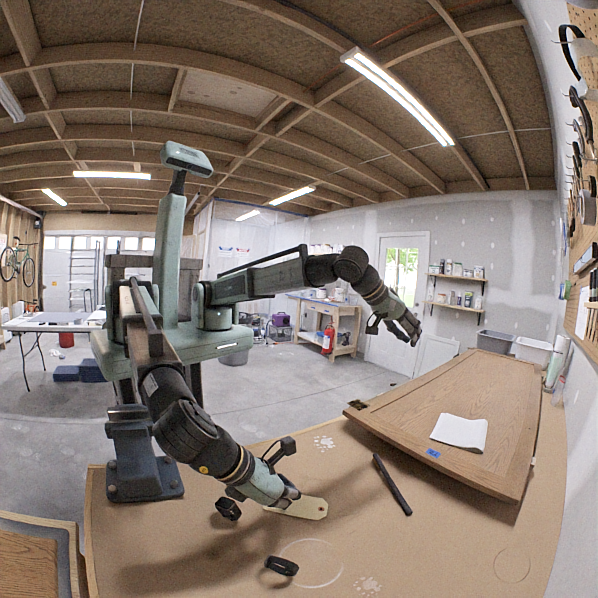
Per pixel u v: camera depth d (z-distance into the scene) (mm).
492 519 232
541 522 152
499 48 452
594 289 318
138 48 662
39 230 3248
